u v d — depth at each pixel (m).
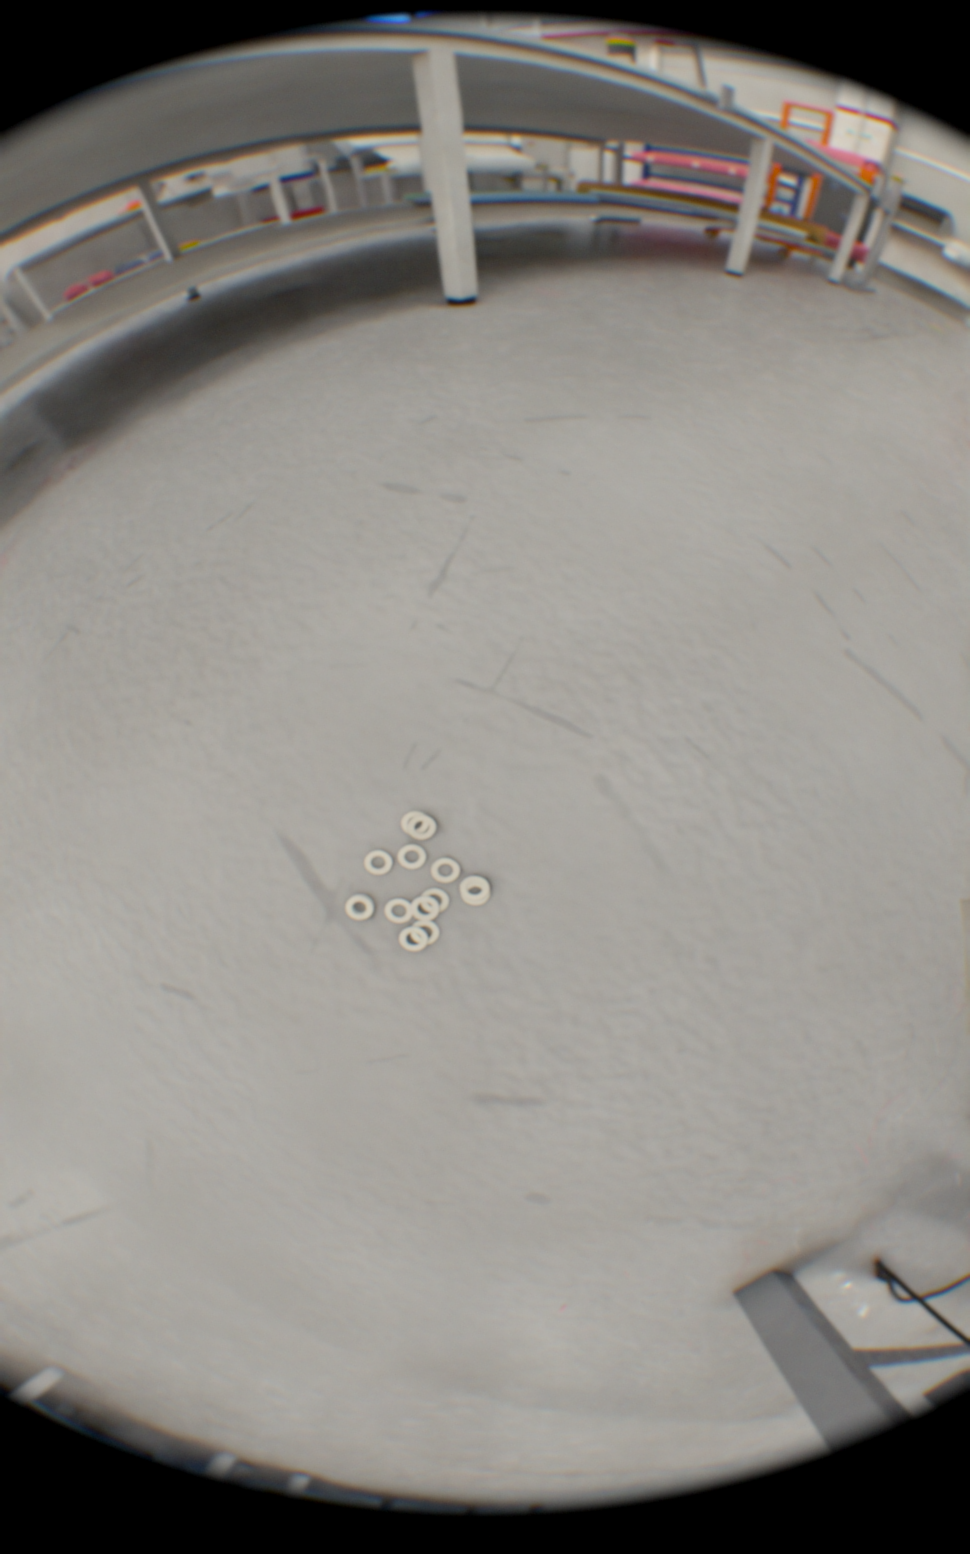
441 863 0.343
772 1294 0.159
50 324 0.554
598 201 0.673
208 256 0.518
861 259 0.933
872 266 0.848
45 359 0.320
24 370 0.310
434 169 0.279
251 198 1.273
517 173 1.547
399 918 0.333
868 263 0.838
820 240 0.753
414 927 0.329
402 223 0.414
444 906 0.334
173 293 0.356
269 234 0.598
